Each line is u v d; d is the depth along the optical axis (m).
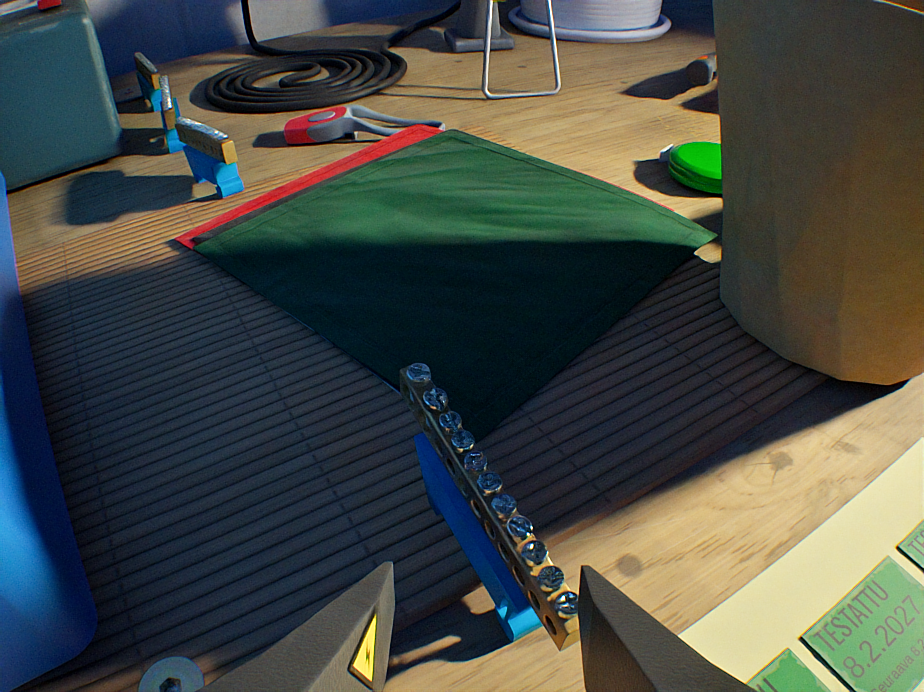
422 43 0.583
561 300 0.254
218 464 0.199
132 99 0.497
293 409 0.217
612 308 0.252
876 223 0.172
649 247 0.284
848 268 0.188
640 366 0.230
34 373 0.214
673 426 0.208
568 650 0.157
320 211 0.314
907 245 0.171
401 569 0.171
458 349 0.232
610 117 0.428
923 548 0.170
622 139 0.399
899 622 0.153
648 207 0.313
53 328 0.255
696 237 0.295
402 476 0.195
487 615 0.165
